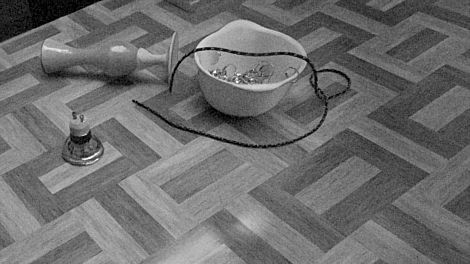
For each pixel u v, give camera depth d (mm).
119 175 565
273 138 582
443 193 502
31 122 648
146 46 747
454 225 475
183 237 497
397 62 659
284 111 614
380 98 613
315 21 749
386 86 627
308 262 463
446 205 492
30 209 543
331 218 495
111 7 843
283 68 606
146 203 533
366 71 653
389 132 570
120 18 814
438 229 474
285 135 584
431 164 531
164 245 492
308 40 716
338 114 600
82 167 581
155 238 499
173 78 632
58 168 583
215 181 545
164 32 770
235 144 582
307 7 779
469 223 475
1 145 622
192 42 742
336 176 532
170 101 650
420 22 719
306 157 556
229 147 579
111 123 631
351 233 480
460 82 619
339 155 553
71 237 511
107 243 501
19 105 677
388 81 634
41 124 643
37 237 515
